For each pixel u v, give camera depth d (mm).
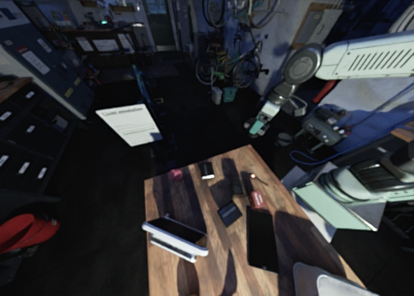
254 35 2544
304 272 360
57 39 2435
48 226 1016
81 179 1405
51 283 883
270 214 498
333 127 1519
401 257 1043
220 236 452
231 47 3453
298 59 235
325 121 1562
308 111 2530
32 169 1106
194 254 314
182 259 408
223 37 3512
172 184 577
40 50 1532
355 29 2552
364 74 204
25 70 1328
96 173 1460
